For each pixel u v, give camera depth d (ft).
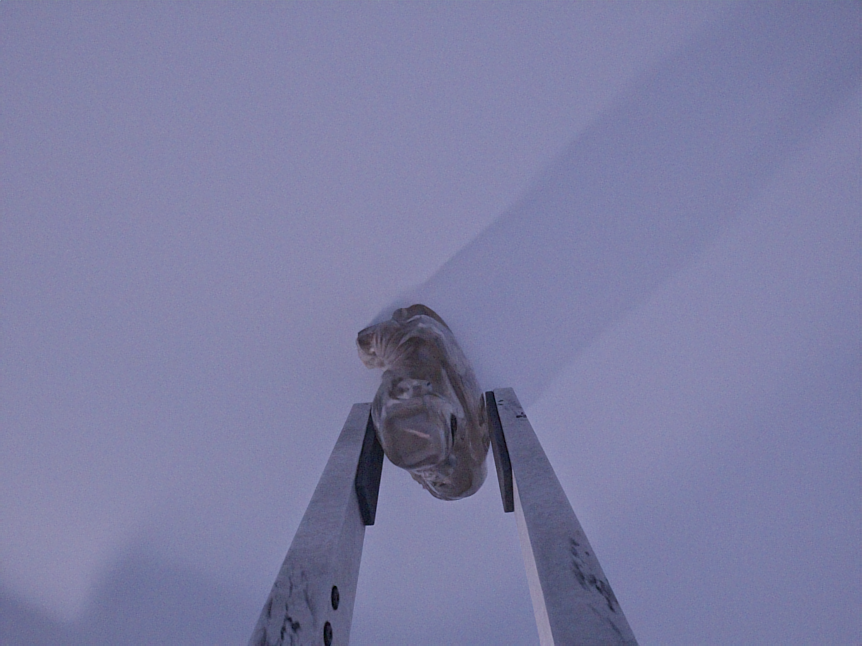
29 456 0.478
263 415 0.472
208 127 0.448
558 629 0.187
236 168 0.451
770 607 0.492
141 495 0.481
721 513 0.481
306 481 0.478
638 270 0.459
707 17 0.436
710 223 0.454
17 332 0.466
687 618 0.492
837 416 0.472
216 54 0.441
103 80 0.443
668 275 0.459
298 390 0.470
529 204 0.454
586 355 0.466
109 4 0.435
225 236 0.457
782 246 0.456
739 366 0.467
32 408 0.473
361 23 0.439
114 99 0.445
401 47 0.441
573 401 0.470
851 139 0.445
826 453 0.475
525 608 0.490
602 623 0.186
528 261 0.458
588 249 0.457
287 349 0.466
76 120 0.446
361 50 0.441
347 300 0.462
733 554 0.485
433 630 0.493
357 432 0.357
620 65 0.441
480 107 0.446
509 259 0.458
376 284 0.461
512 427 0.339
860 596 0.492
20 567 0.491
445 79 0.444
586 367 0.467
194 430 0.474
